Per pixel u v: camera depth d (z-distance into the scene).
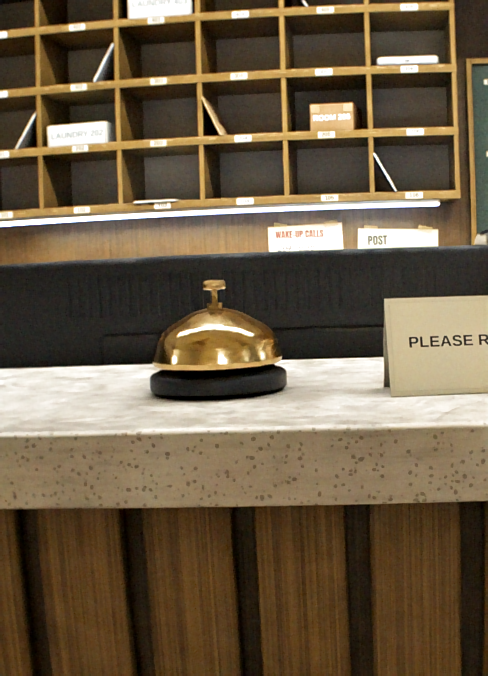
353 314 0.868
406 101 2.786
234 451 0.509
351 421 0.519
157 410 0.575
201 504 0.513
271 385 0.622
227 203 2.588
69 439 0.511
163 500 0.513
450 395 0.596
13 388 0.693
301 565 0.561
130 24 2.529
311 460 0.508
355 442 0.506
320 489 0.510
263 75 2.539
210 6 2.681
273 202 2.584
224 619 0.567
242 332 0.614
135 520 0.575
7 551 0.566
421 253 0.859
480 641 0.579
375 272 0.863
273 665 0.570
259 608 0.568
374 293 0.865
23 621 0.573
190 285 0.868
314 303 0.868
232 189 2.835
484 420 0.509
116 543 0.564
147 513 0.560
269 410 0.562
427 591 0.561
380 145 2.783
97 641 0.572
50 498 0.515
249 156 2.820
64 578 0.567
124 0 2.590
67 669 0.575
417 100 2.784
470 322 0.609
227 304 0.870
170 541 0.562
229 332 0.611
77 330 0.878
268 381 0.619
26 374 0.775
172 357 0.611
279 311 0.870
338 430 0.506
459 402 0.569
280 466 0.509
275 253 0.865
